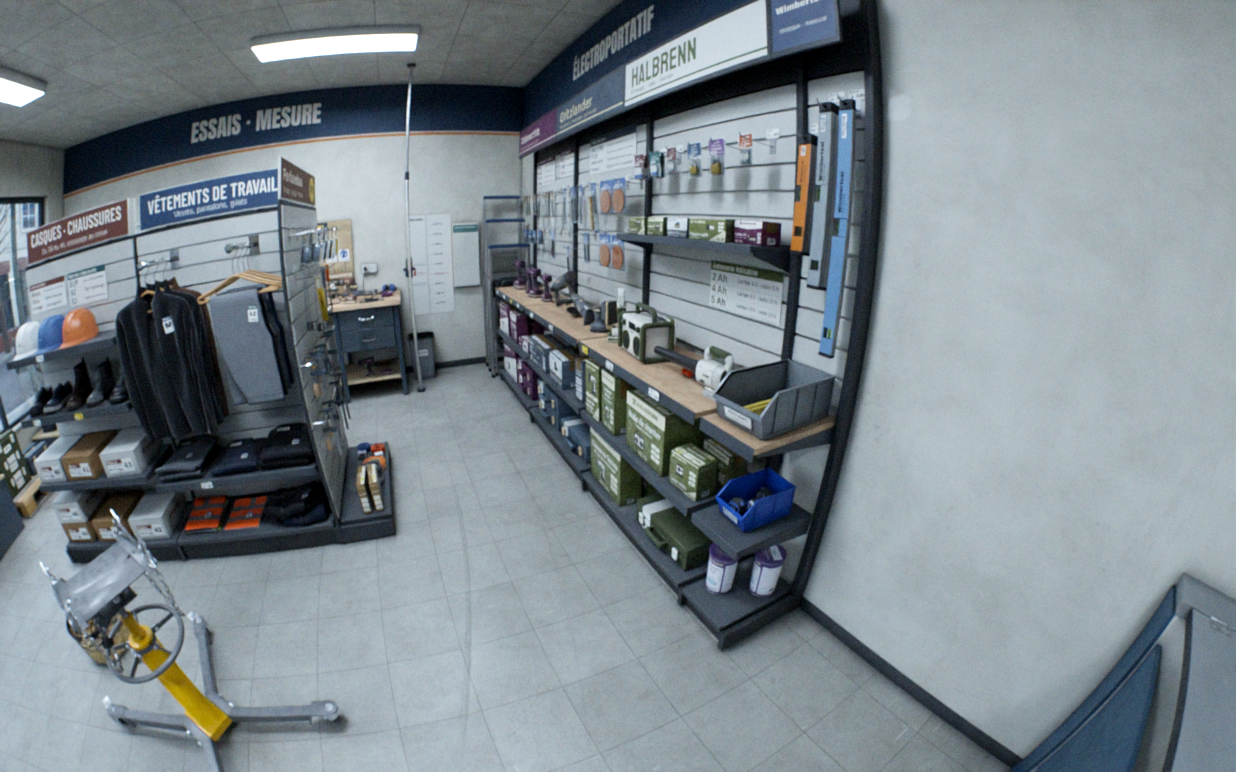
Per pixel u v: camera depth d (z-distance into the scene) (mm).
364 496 1907
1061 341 743
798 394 1267
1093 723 397
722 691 1266
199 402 1396
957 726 901
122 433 1307
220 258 1551
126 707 494
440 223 4093
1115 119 492
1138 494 541
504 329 3874
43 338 835
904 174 1076
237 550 1558
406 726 1023
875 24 982
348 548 1831
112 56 991
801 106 1280
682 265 2070
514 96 4053
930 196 1018
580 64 2844
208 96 2325
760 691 1251
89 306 1138
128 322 1117
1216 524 315
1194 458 404
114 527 1147
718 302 1871
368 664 1231
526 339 3365
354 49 2326
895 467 1231
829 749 976
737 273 1741
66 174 1681
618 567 1916
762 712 1163
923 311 1103
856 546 1377
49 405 886
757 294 1658
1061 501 741
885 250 1187
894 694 1129
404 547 1913
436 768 898
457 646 1404
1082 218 644
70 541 945
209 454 1609
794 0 1032
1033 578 787
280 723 860
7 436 893
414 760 906
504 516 2242
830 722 1079
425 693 1171
